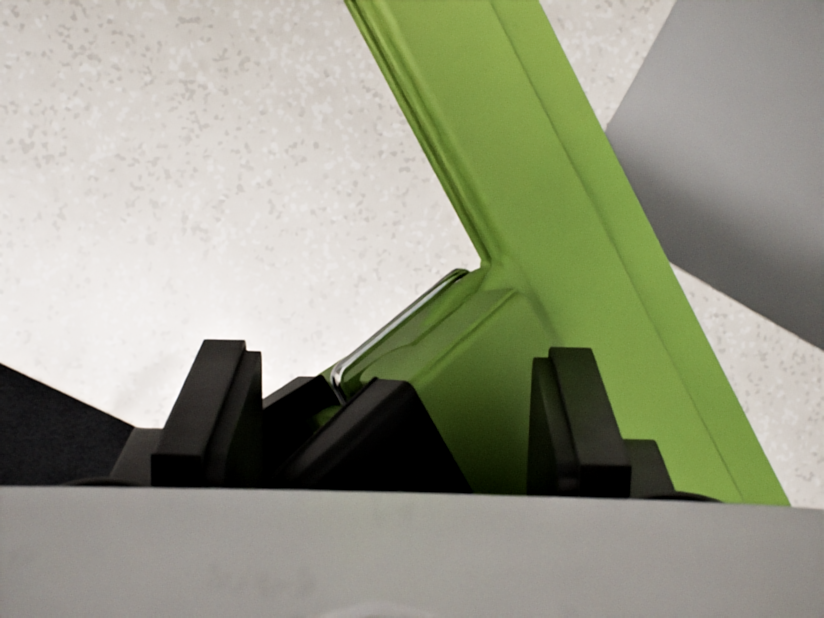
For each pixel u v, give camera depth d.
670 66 0.685
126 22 0.394
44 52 0.391
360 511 0.105
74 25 0.391
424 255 0.427
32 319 0.404
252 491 0.108
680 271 0.447
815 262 0.723
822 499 0.475
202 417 0.155
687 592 0.095
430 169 0.422
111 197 0.402
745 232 0.711
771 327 0.458
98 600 0.092
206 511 0.105
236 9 0.400
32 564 0.096
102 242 0.404
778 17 0.693
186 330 0.414
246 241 0.413
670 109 0.689
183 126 0.403
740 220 0.709
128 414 0.415
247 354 0.179
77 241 0.402
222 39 0.401
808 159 0.711
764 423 0.464
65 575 0.095
